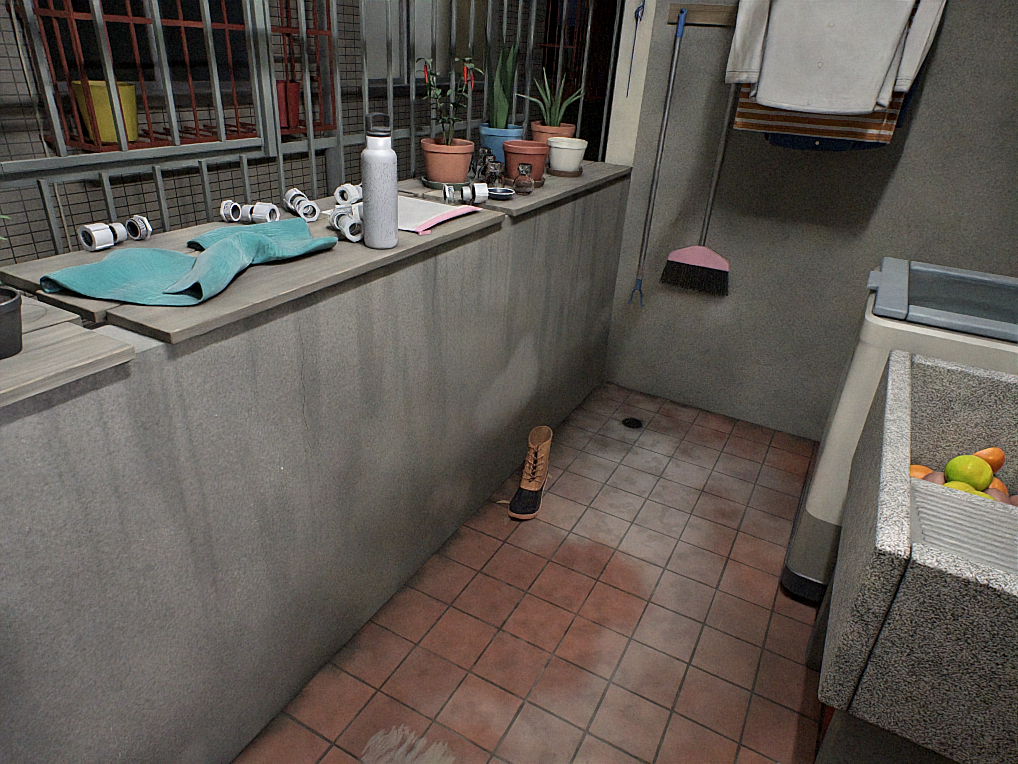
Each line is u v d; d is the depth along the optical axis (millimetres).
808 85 1893
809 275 2564
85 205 3471
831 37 1819
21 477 889
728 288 2724
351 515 1590
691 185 2645
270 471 1302
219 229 1389
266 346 1206
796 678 1717
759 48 1893
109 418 975
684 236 2730
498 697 1609
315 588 1540
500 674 1667
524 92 7023
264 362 1212
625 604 1901
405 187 2043
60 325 1001
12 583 918
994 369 1493
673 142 2618
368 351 1477
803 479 2523
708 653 1767
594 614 1860
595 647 1759
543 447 2224
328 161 4763
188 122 3847
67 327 997
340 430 1464
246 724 1451
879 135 1956
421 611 1830
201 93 3816
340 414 1449
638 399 3011
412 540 1896
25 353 915
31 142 3188
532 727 1546
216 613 1277
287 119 4057
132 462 1028
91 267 1116
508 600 1885
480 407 2059
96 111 3130
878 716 952
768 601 1950
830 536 1817
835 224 2460
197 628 1244
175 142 1455
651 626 1836
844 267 2498
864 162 2349
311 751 1465
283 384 1270
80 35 3374
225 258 1174
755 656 1769
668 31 2486
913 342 1546
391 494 1727
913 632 882
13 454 873
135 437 1021
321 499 1470
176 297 1117
